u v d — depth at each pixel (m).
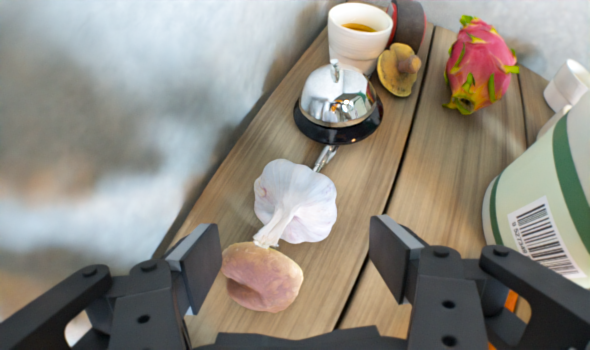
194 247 0.077
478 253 0.167
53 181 0.085
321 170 0.204
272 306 0.138
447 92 0.244
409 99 0.238
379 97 0.217
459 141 0.214
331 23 0.207
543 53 0.248
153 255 0.182
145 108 0.125
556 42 0.222
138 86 0.114
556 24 0.204
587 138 0.077
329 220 0.149
